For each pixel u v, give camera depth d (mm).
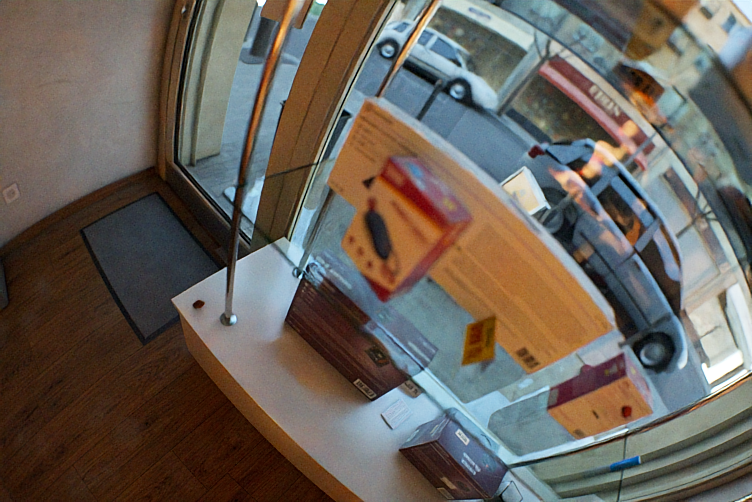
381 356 660
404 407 827
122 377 853
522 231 336
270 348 758
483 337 393
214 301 751
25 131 468
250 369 706
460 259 410
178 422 884
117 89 752
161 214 1251
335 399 763
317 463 664
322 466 657
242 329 749
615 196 2583
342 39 487
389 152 380
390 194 315
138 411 829
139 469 731
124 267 1040
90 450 663
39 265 810
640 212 2490
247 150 355
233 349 712
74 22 300
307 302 702
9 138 407
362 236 372
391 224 329
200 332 693
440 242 305
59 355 740
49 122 558
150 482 728
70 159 794
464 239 390
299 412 705
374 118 360
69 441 629
